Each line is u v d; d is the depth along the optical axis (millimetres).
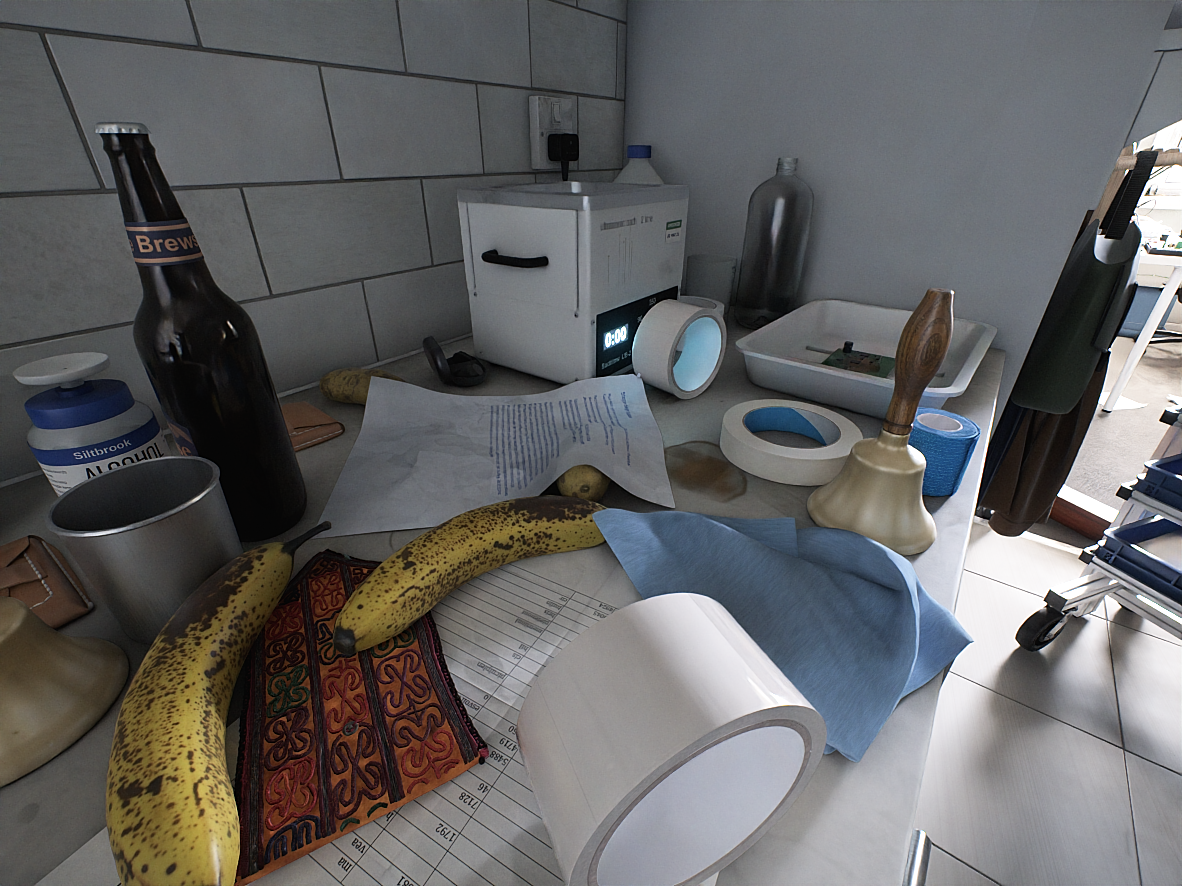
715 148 816
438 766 216
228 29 443
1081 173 593
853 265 765
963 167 651
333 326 589
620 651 164
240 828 197
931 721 243
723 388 584
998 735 1171
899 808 211
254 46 460
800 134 741
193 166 451
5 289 386
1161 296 2356
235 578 267
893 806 211
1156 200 3546
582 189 654
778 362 548
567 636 284
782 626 283
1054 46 569
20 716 224
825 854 197
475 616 297
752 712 145
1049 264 639
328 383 532
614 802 137
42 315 405
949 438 377
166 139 432
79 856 196
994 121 619
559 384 594
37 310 402
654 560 319
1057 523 1837
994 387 585
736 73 760
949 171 661
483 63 642
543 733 165
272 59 474
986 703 1239
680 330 505
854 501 353
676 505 391
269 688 248
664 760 137
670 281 619
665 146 861
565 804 149
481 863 194
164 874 163
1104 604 1512
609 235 500
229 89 455
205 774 191
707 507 389
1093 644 1388
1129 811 1036
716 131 806
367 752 221
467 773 222
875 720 232
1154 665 1330
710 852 188
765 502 394
